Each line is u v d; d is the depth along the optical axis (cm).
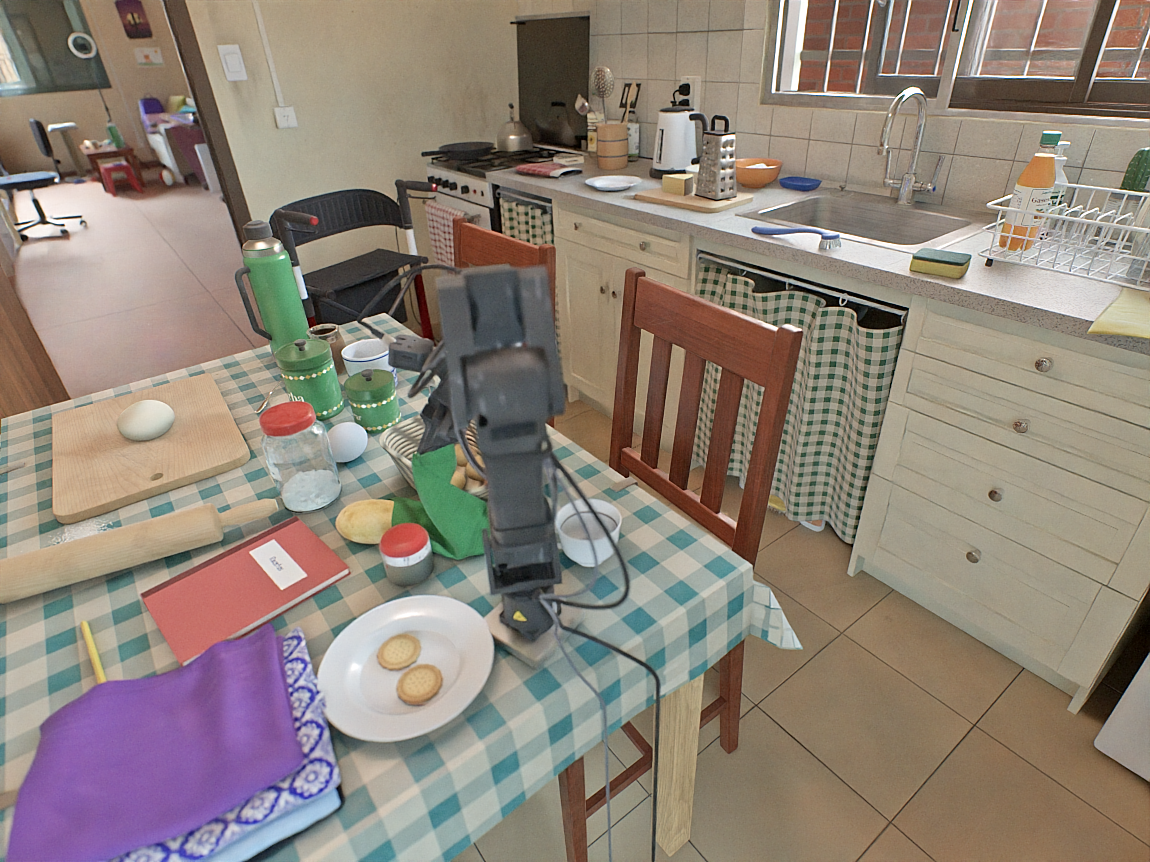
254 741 62.8
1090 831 124.7
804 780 135.5
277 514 98.0
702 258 190.6
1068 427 124.4
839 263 147.6
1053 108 160.6
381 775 62.6
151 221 603.0
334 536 93.1
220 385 136.1
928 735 142.6
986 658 158.8
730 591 82.9
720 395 106.0
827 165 205.6
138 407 114.1
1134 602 125.4
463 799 65.2
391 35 272.1
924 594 171.5
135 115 844.8
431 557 85.1
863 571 185.2
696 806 132.0
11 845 54.6
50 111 794.9
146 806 58.1
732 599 83.6
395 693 69.8
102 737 64.5
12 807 61.6
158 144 774.6
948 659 159.0
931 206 181.3
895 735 142.9
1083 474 124.7
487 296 50.6
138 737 64.6
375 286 246.1
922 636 165.1
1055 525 132.5
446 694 68.2
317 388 118.0
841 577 183.6
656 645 76.8
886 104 186.8
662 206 196.7
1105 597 129.4
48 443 119.1
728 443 107.1
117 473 106.3
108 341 358.3
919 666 157.7
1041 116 158.3
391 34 272.0
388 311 254.3
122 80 823.5
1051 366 120.3
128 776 60.7
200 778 60.3
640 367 225.4
